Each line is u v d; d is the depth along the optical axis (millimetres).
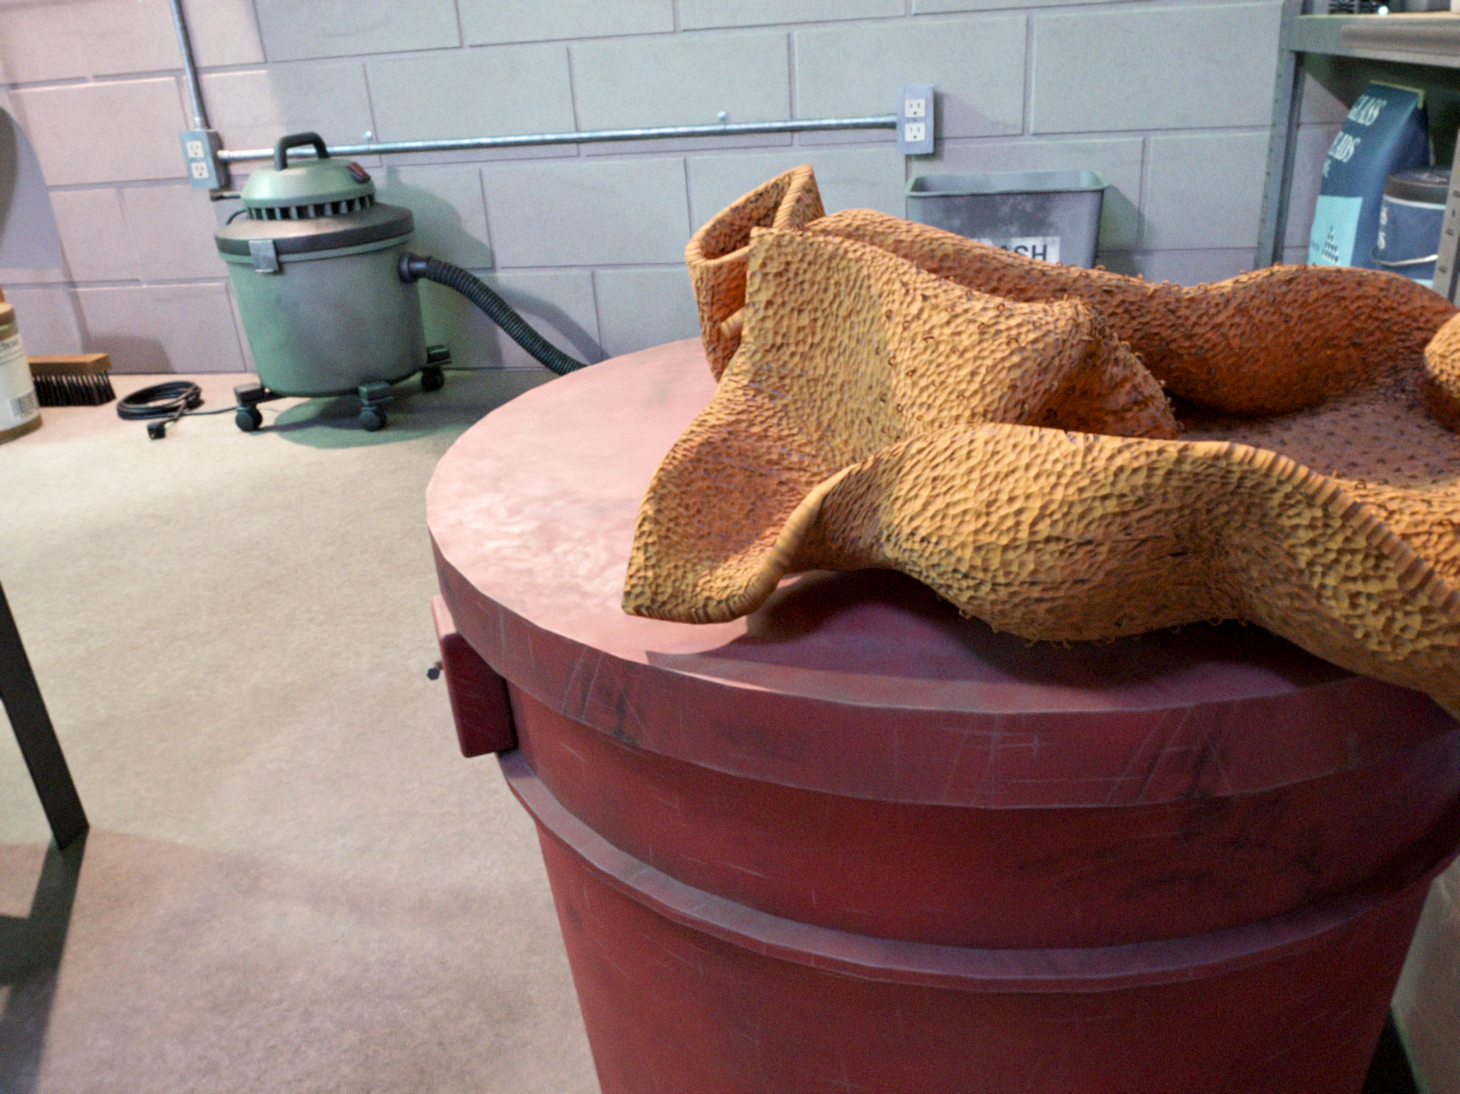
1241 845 234
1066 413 243
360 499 1727
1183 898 237
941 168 2036
